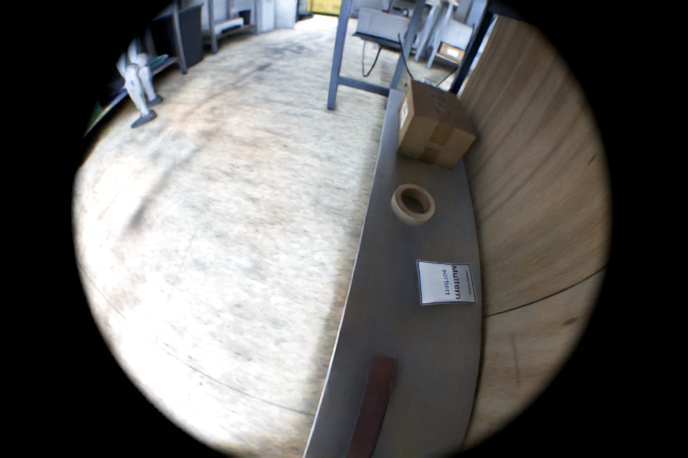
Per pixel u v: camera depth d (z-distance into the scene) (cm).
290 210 71.2
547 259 29.6
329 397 27.3
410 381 30.0
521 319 31.0
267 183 76.0
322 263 62.6
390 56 202.4
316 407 40.0
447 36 200.9
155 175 69.8
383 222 48.2
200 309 48.5
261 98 109.8
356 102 120.4
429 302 38.1
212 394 36.2
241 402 37.1
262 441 31.3
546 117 34.1
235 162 79.6
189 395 33.9
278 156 84.6
